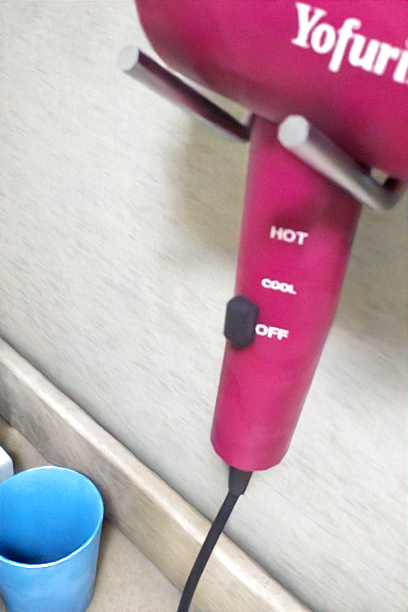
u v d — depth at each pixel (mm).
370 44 139
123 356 448
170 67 200
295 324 223
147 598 478
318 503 366
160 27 183
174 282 380
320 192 195
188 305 379
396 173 162
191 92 193
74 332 482
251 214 209
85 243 428
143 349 428
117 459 477
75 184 410
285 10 150
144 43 324
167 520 453
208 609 462
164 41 186
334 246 209
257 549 426
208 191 333
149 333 417
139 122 348
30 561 487
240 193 318
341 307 302
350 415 324
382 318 289
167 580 490
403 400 298
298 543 393
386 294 283
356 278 290
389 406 305
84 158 394
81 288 452
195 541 438
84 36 352
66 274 459
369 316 293
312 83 155
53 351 517
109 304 436
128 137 359
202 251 353
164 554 476
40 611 432
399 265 273
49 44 375
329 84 151
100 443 487
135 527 491
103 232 409
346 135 160
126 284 413
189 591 323
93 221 412
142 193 369
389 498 328
